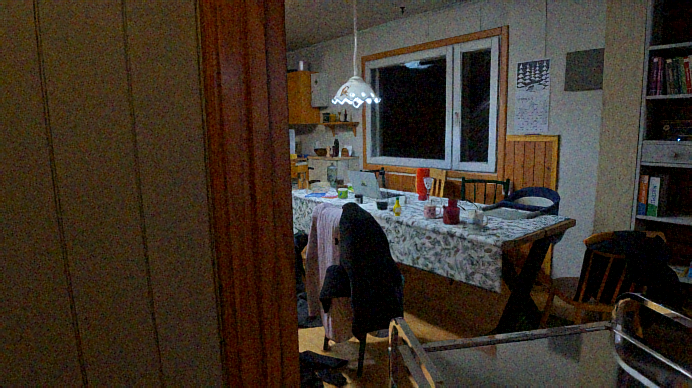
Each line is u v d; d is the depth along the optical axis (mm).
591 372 1123
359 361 2161
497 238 2041
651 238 1766
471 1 3594
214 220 697
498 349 1266
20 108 513
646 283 1722
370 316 2000
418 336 2577
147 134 618
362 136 4938
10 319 529
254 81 670
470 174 3822
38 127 528
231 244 690
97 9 555
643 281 1731
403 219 2520
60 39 532
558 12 3045
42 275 549
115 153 592
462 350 1268
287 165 743
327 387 2081
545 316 2292
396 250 2597
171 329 674
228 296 706
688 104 2403
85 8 546
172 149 644
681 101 2429
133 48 591
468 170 3827
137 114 605
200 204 684
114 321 616
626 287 1919
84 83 556
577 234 3142
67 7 532
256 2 656
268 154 702
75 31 542
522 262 3517
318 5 3712
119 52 580
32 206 533
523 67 3313
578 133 3049
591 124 2969
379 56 4549
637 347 1238
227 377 746
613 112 2471
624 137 2441
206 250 699
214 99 652
